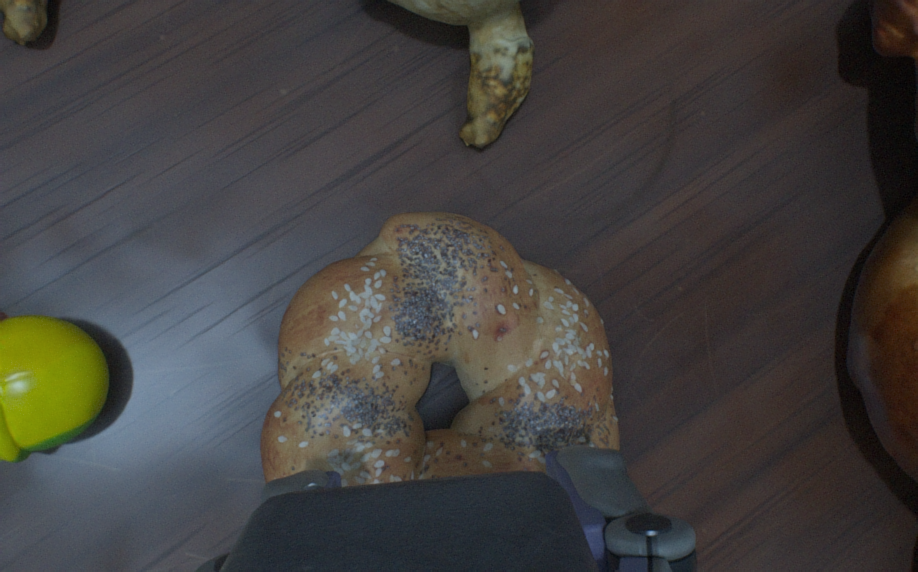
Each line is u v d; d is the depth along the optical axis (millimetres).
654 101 257
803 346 257
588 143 252
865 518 255
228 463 229
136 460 226
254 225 236
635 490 146
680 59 259
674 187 255
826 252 260
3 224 226
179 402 229
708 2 262
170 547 225
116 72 234
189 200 234
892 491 257
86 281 228
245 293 234
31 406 194
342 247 239
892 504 256
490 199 246
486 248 218
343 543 56
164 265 231
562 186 250
